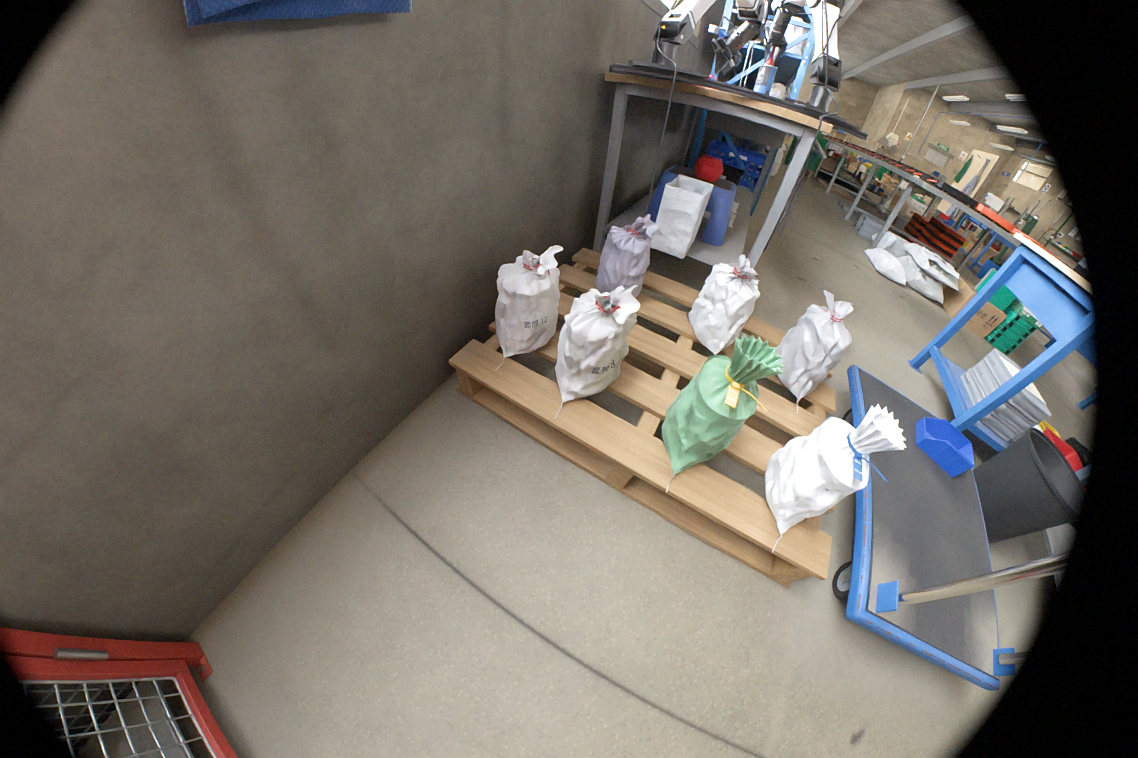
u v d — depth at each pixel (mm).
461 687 438
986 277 963
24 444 147
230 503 453
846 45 4268
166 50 138
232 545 480
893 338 1053
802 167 571
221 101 212
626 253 776
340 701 400
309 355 496
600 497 681
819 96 499
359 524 638
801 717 325
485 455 754
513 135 627
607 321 565
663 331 1037
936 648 235
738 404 456
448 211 604
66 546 198
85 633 214
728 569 552
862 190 2008
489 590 558
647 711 394
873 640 378
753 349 443
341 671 438
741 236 1166
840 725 289
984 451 609
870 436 336
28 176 93
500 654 479
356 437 692
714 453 524
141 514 303
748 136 1206
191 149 215
